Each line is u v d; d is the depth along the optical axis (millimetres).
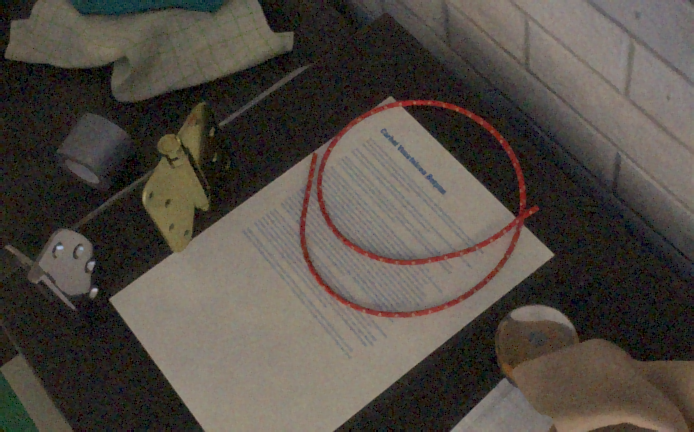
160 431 857
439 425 828
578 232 889
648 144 877
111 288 924
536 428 812
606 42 832
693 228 904
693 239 916
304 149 966
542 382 793
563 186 915
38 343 909
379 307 881
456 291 879
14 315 928
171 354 887
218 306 902
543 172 924
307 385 857
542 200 908
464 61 1087
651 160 890
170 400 868
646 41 785
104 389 880
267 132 980
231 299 903
